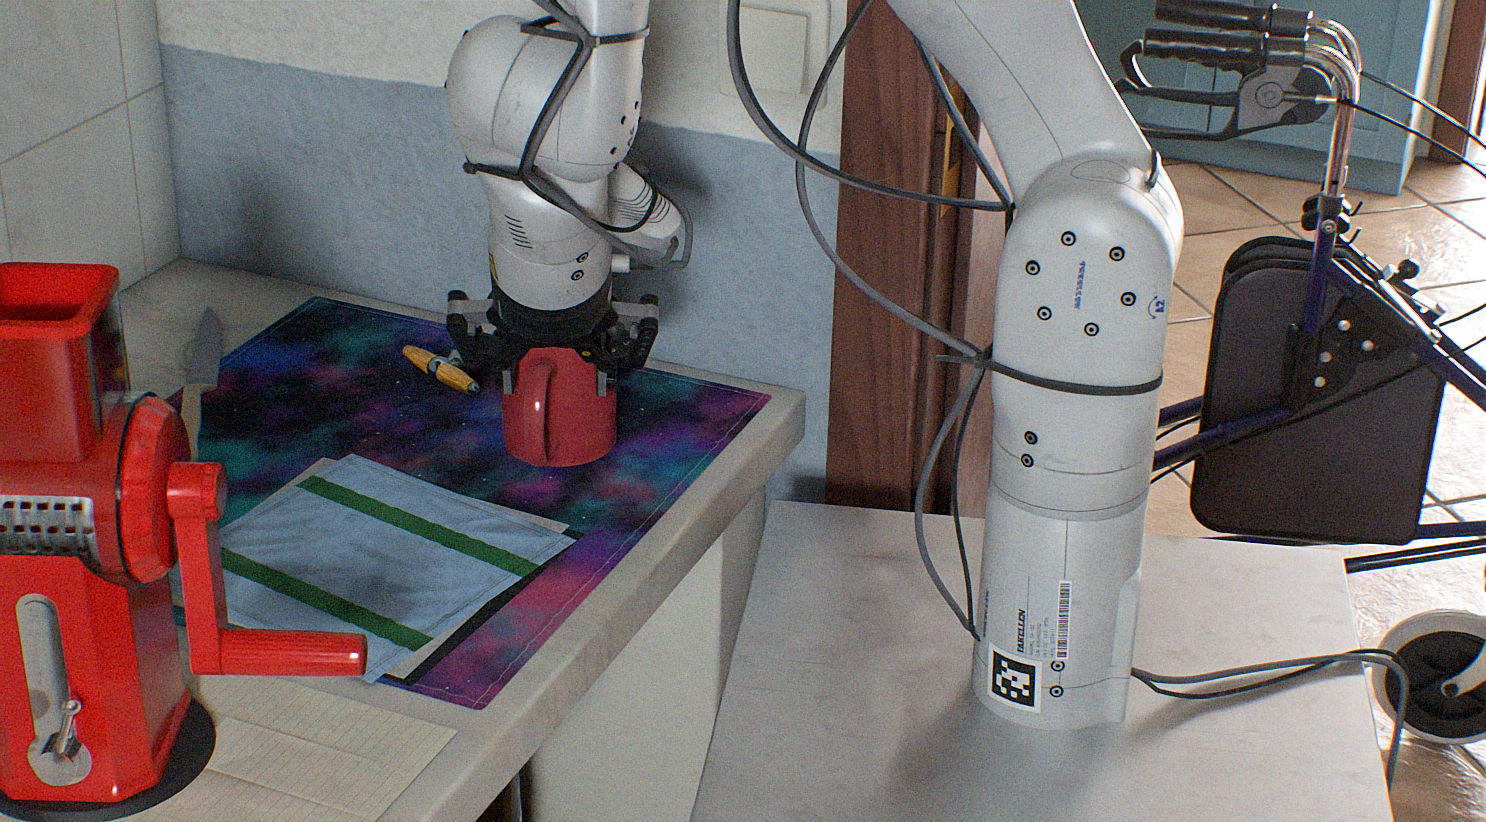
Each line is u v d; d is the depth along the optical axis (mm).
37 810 1170
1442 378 2485
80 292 1130
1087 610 1251
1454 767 2663
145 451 1109
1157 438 2704
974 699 1314
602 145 1163
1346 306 2466
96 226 1714
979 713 1302
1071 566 1236
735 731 1282
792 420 1611
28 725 1159
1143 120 4383
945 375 1628
